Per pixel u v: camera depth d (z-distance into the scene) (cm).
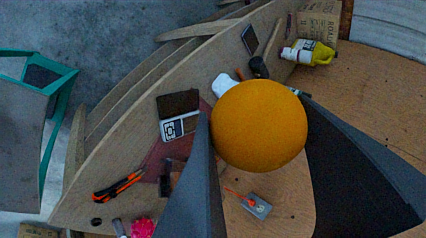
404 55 63.5
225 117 5.8
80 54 65.5
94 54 72.5
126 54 89.2
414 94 42.5
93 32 65.8
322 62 64.1
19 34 29.9
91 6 56.6
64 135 72.8
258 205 50.2
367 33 82.7
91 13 58.9
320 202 6.3
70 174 28.8
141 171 33.1
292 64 86.4
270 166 5.7
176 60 64.1
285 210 48.0
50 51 49.7
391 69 58.9
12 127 12.5
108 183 27.6
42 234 55.4
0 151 10.4
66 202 20.0
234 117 5.5
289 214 46.4
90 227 25.6
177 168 37.5
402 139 37.9
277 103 5.1
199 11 115.1
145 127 30.9
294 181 53.5
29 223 50.3
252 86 5.7
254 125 5.1
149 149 33.7
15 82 12.0
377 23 69.5
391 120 45.3
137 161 32.1
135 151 30.9
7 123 11.4
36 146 17.4
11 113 11.9
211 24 58.2
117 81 92.3
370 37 82.8
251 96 5.4
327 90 72.8
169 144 37.7
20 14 25.3
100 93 85.7
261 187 57.4
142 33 90.7
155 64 82.7
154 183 38.4
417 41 45.5
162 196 34.0
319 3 62.9
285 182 54.8
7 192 11.3
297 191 50.6
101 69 80.2
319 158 6.2
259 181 59.3
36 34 38.6
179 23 107.9
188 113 36.7
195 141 5.4
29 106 14.9
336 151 5.0
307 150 7.2
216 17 98.9
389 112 47.8
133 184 33.2
